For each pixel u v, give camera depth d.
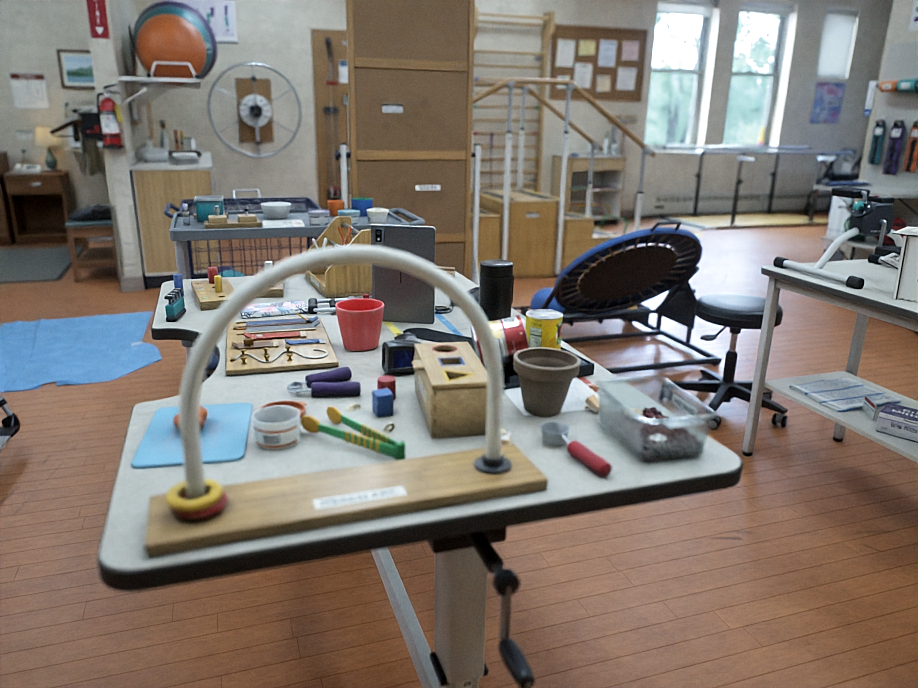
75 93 6.770
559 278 3.639
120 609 1.869
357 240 1.969
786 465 2.708
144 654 1.717
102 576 0.828
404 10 3.342
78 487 2.460
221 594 1.934
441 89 3.507
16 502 2.360
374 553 1.827
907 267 2.104
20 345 3.868
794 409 3.229
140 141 5.858
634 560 2.114
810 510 2.401
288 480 0.978
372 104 3.425
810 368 3.761
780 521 2.332
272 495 0.940
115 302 4.770
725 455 1.114
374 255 0.866
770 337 2.626
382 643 1.767
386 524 0.911
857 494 2.509
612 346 4.057
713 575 2.052
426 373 1.174
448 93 3.524
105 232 5.258
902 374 3.698
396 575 1.686
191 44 4.802
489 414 0.996
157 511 0.898
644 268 3.747
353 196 3.521
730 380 3.168
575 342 4.056
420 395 1.263
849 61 9.452
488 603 1.918
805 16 9.018
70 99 6.772
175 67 4.804
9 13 6.424
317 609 1.883
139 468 1.040
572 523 2.299
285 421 1.156
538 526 2.279
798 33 9.060
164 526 0.866
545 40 7.915
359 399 1.302
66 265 5.817
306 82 7.389
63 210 6.978
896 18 4.863
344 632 1.802
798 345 4.137
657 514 2.360
